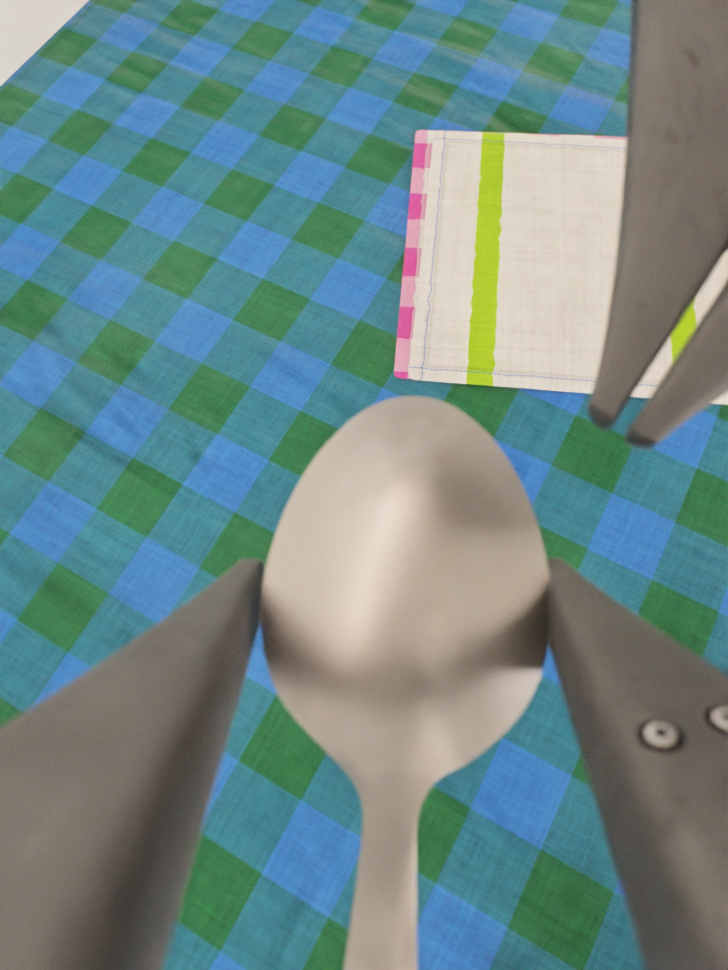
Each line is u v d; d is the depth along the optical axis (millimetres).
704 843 54
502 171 442
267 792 311
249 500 366
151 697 74
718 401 371
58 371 404
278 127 471
